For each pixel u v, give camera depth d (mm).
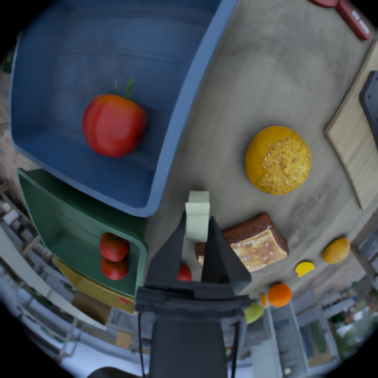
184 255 225
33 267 1001
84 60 101
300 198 169
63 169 104
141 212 112
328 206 174
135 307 62
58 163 106
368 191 147
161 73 115
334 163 145
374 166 127
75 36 83
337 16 55
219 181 163
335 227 195
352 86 94
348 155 127
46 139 120
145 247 132
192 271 247
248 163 133
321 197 168
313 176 155
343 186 158
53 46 77
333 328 3124
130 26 89
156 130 140
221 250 112
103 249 162
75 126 136
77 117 132
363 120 104
